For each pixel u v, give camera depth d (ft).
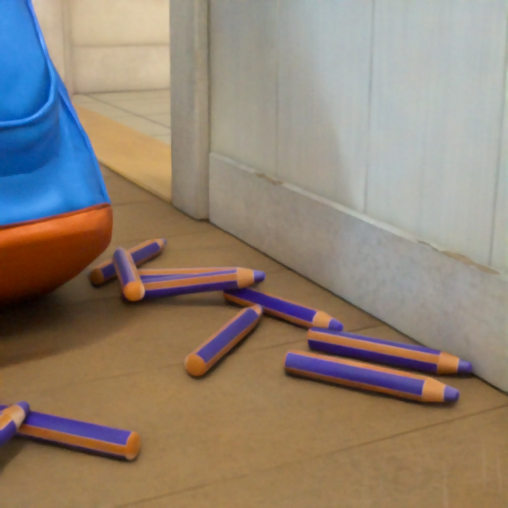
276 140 2.550
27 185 1.822
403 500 1.411
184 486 1.446
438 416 1.685
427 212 1.970
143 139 4.384
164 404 1.725
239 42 2.673
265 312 2.172
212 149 2.946
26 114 1.742
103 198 1.951
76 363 1.901
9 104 1.718
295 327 2.111
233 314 2.187
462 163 1.842
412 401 1.745
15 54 1.729
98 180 1.957
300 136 2.422
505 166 1.726
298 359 1.827
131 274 2.149
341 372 1.783
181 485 1.449
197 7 2.801
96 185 1.938
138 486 1.444
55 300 2.268
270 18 2.485
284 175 2.531
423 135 1.946
